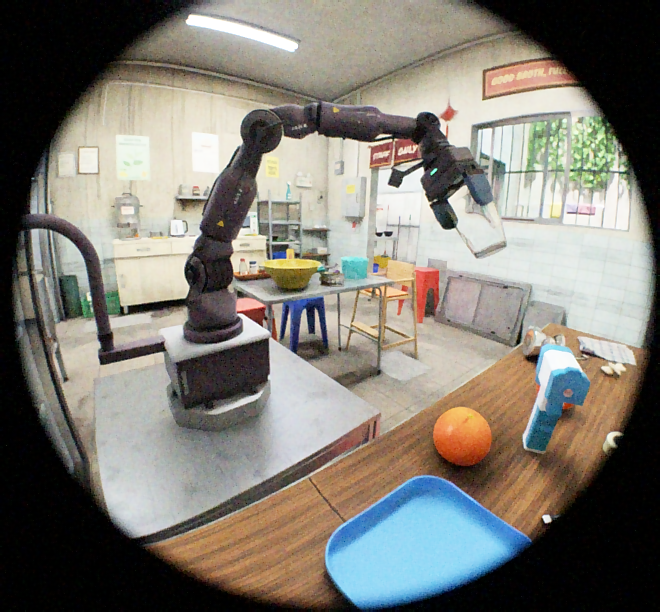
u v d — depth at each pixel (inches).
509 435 16.52
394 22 92.52
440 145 18.63
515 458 14.64
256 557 9.57
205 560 9.10
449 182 18.20
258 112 16.91
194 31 94.69
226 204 19.57
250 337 23.80
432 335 108.96
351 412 24.95
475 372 81.63
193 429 21.77
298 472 19.73
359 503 12.29
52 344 59.98
